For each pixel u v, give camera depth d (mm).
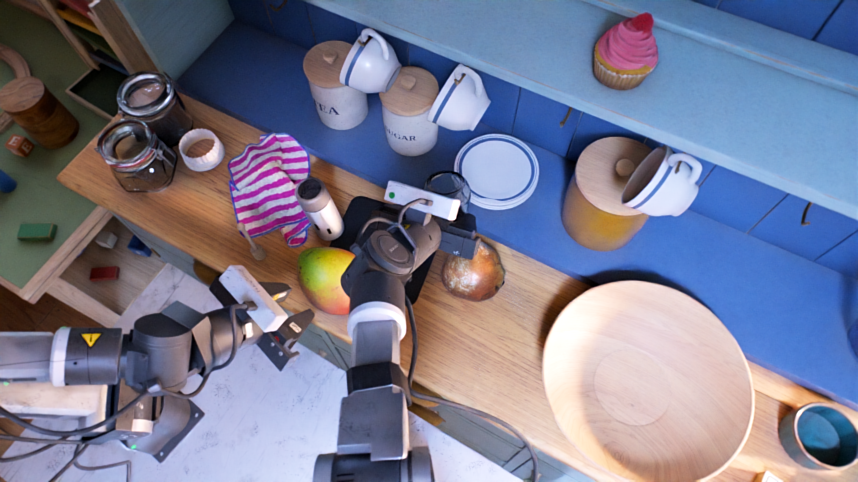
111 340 575
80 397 694
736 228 952
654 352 876
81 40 1495
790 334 873
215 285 742
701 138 582
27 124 1400
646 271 925
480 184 980
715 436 786
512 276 952
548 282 946
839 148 572
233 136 1096
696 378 843
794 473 808
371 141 1054
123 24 1276
